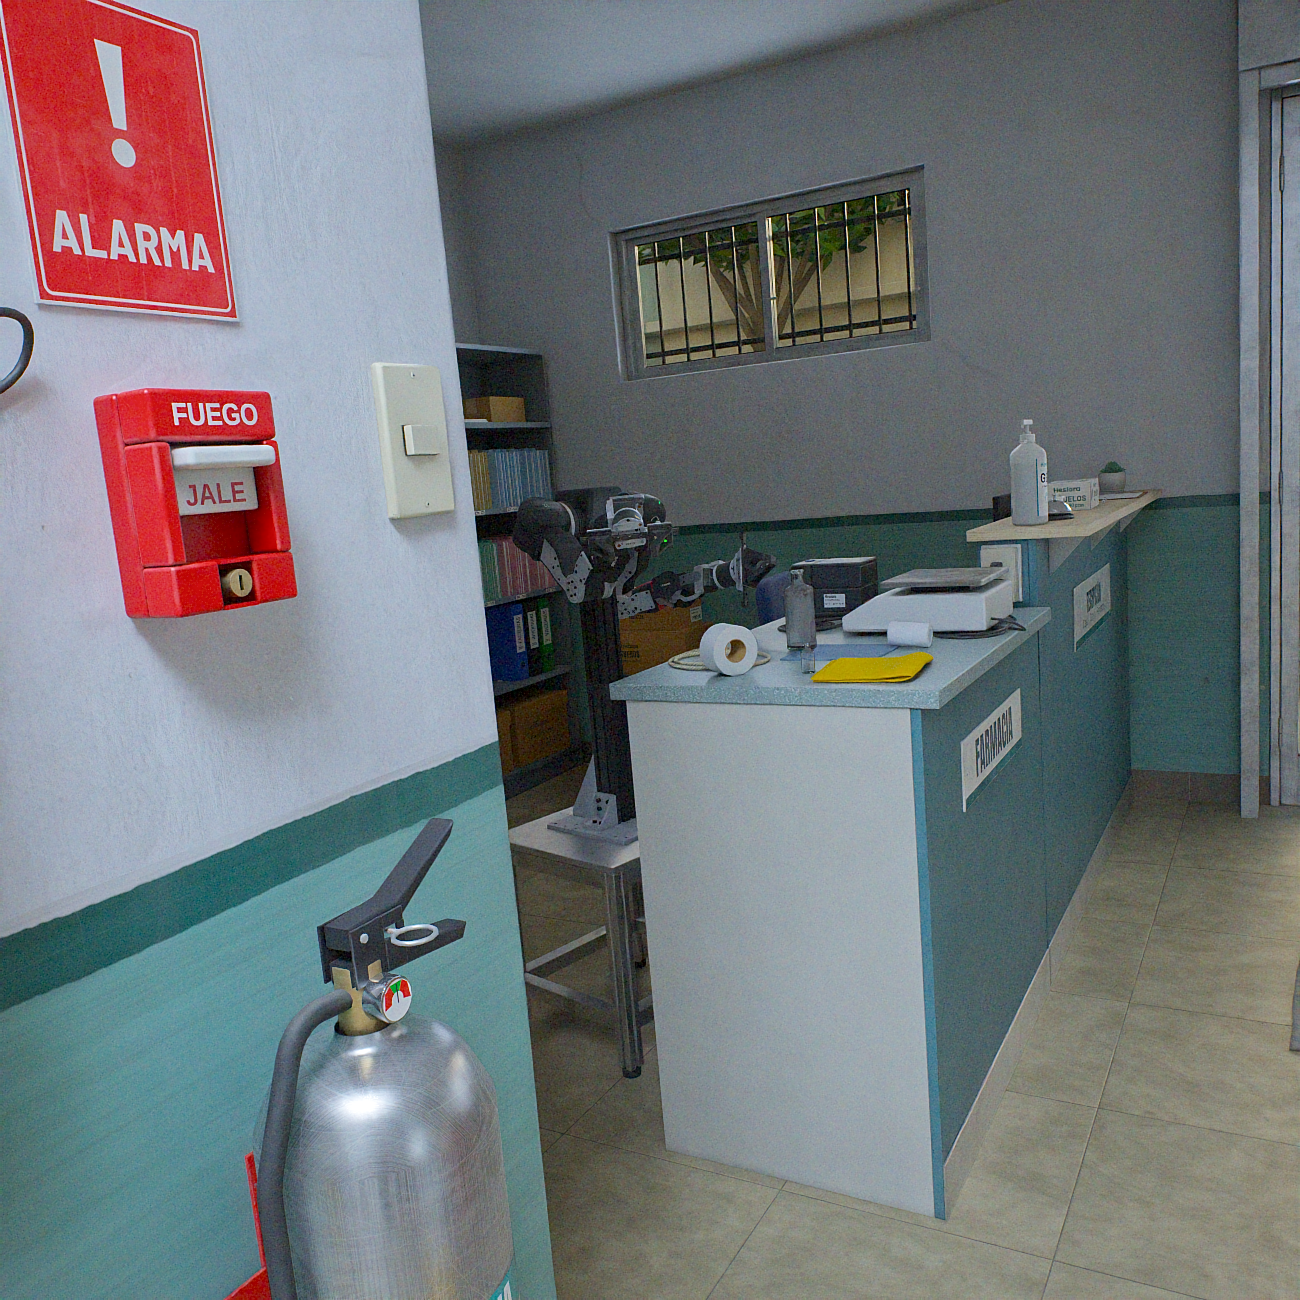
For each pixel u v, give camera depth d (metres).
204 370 0.725
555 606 5.026
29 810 0.627
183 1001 0.715
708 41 3.883
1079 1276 1.736
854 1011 1.900
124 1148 0.679
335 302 0.822
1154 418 3.765
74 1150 0.651
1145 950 2.811
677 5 3.562
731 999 2.017
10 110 0.613
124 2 0.672
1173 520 3.790
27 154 0.621
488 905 0.982
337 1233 0.657
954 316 4.020
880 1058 1.892
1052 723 2.680
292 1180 0.660
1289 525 3.628
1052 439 3.933
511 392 4.940
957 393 4.062
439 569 0.924
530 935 3.230
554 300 4.809
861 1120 1.930
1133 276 3.721
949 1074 1.904
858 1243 1.850
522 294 4.882
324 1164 0.655
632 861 2.375
